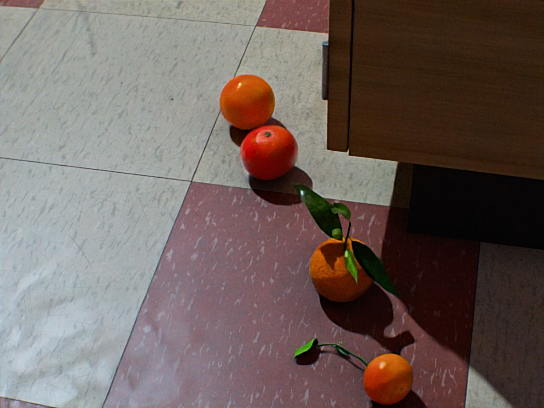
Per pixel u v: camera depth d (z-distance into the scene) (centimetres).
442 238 97.2
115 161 105.4
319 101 113.3
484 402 82.8
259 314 89.9
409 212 95.8
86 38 123.0
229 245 96.3
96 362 85.6
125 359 85.9
